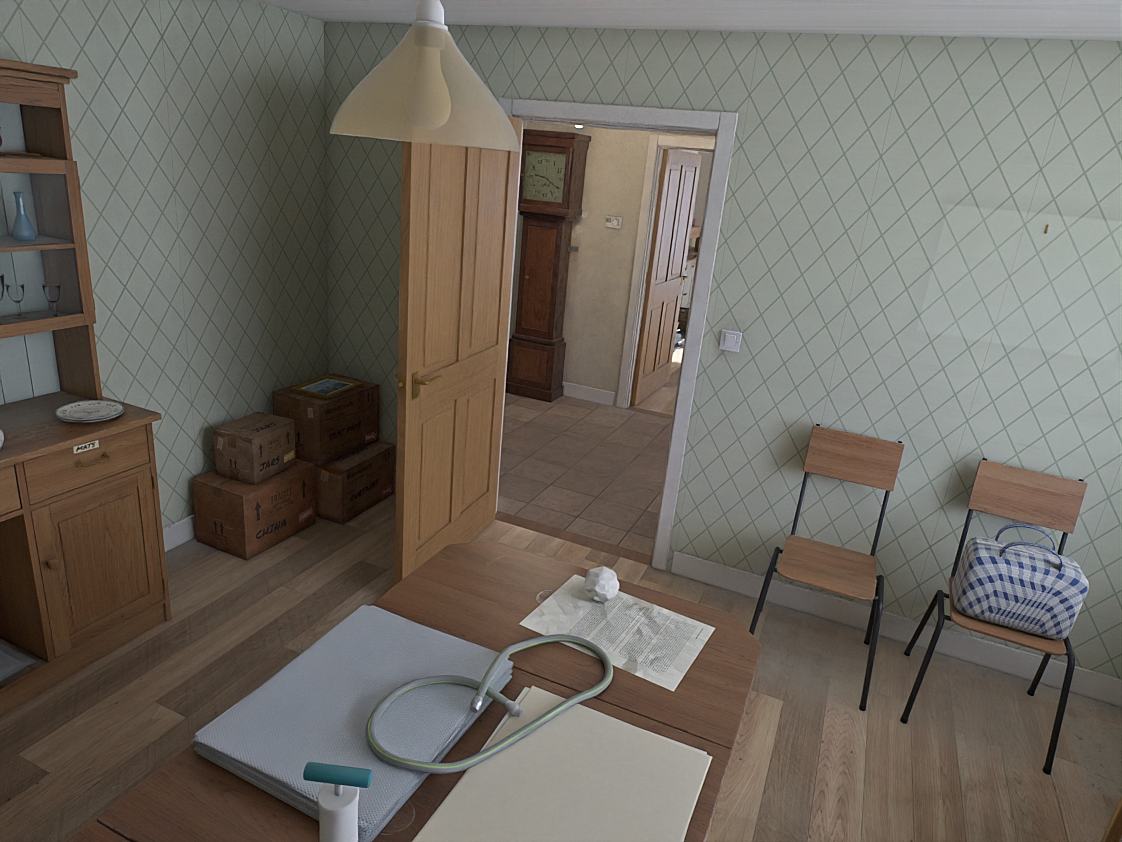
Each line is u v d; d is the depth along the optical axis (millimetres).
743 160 2964
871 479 2985
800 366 3092
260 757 1316
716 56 2901
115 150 2767
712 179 3017
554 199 5517
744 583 3451
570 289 5902
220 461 3387
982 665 3106
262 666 2705
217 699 2528
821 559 2935
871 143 2765
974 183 2667
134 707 2460
